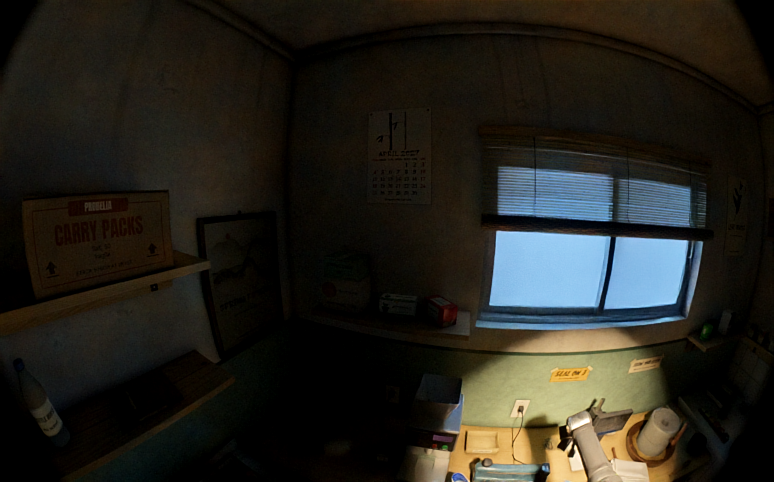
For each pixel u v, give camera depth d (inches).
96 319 12.88
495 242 38.43
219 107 28.65
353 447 33.60
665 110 21.43
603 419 20.18
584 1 18.00
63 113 8.03
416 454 31.43
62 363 7.10
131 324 17.21
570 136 28.19
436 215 37.13
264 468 24.81
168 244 16.90
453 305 32.47
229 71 28.72
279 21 29.93
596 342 29.68
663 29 13.38
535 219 30.52
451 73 33.97
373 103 38.50
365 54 38.00
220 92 28.19
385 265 40.50
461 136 34.73
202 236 27.71
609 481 6.69
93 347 11.65
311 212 44.11
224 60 27.25
